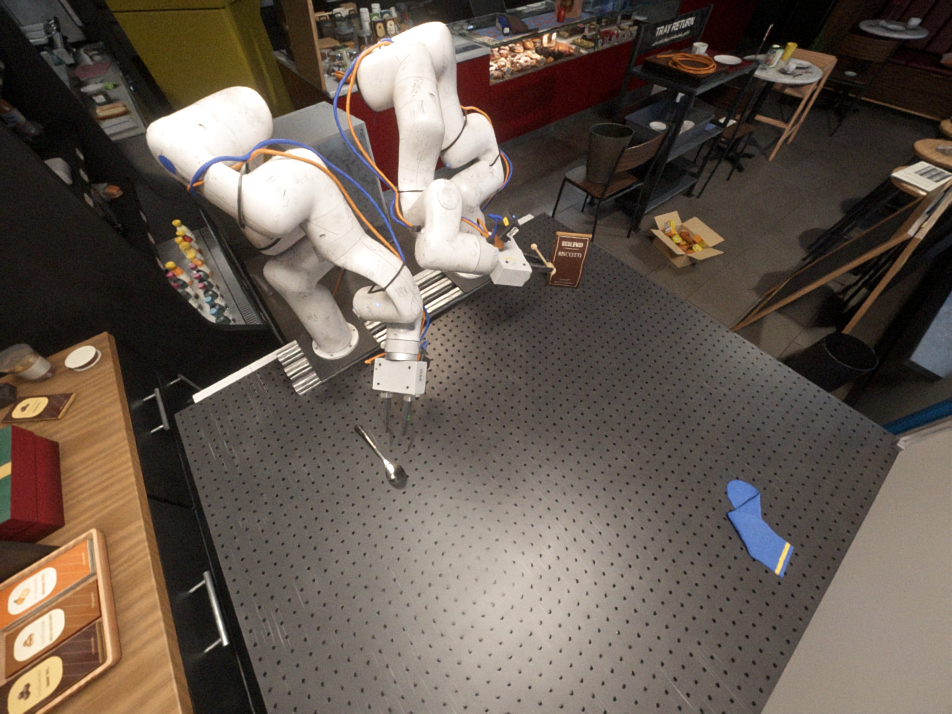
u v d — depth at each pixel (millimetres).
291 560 694
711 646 607
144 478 833
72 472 807
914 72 3567
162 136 414
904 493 685
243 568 687
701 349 973
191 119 432
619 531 714
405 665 600
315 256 736
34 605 640
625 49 3593
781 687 564
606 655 603
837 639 553
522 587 662
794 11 5075
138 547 715
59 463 818
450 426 853
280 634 627
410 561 690
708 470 782
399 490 769
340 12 2568
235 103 467
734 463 790
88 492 780
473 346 992
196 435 850
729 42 4730
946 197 1403
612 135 2200
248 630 630
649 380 919
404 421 743
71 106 1513
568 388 909
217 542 714
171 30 2445
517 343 996
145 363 1163
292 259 706
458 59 2581
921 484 668
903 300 2249
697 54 2111
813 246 2572
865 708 445
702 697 570
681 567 676
